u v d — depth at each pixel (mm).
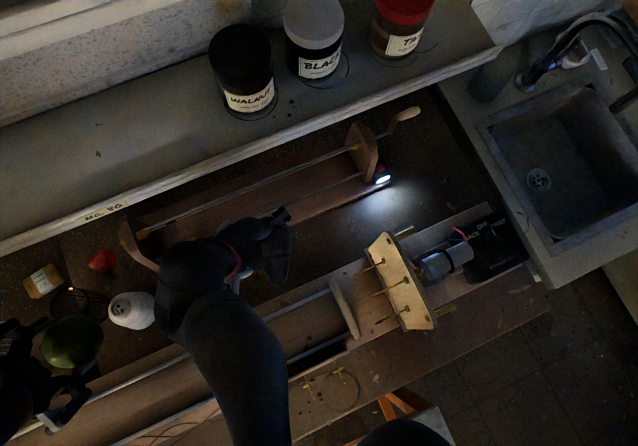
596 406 1637
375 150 781
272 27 606
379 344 829
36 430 744
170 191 888
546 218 1066
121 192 533
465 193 917
